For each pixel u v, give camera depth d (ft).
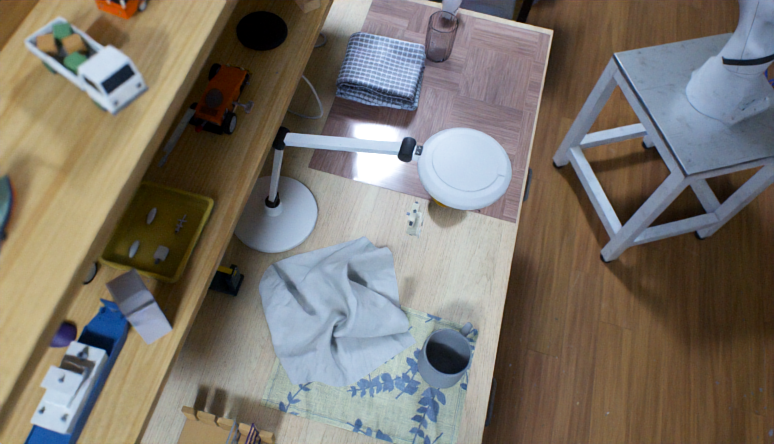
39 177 1.661
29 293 1.505
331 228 4.000
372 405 3.473
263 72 3.157
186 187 2.803
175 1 2.005
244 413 3.415
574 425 5.814
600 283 6.539
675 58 5.745
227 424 3.195
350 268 3.728
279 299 3.627
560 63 8.024
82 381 2.201
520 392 5.932
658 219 6.967
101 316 2.431
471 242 4.014
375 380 3.541
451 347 3.579
